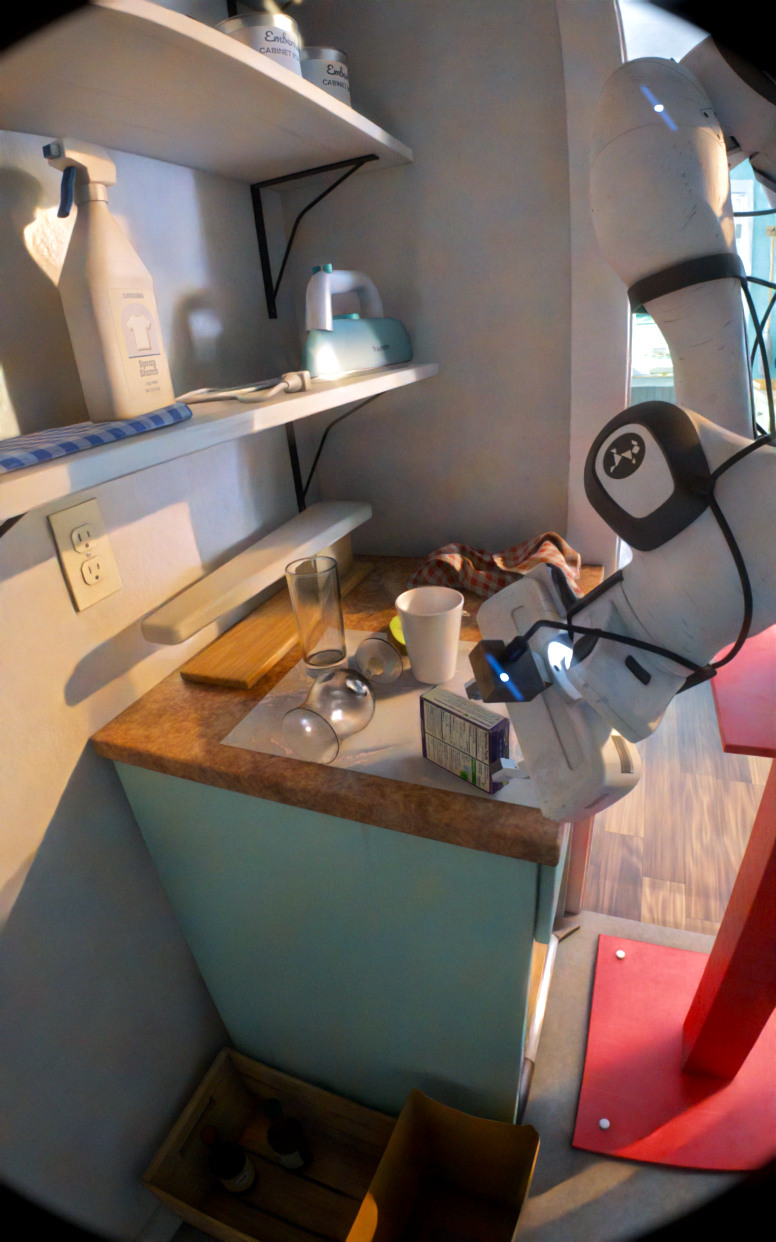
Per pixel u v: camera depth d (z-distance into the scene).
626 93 0.393
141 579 0.737
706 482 0.332
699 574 0.343
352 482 1.114
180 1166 0.813
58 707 0.635
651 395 6.237
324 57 0.695
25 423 0.566
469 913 0.560
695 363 0.462
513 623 0.496
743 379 0.440
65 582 0.632
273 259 0.931
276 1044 0.899
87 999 0.688
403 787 0.548
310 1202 0.873
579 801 0.408
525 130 0.758
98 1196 0.688
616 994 1.158
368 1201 0.616
